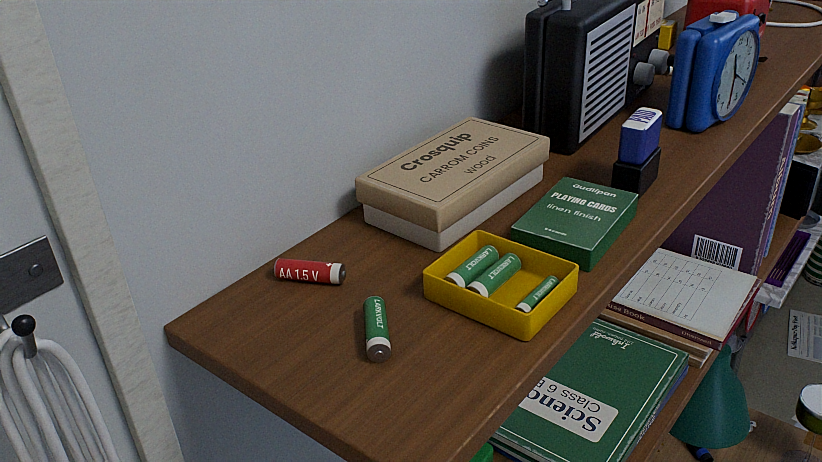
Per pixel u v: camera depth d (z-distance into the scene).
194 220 0.464
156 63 0.409
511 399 0.400
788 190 1.118
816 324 2.734
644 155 0.554
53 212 0.379
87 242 0.396
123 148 0.409
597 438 0.733
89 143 0.392
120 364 0.438
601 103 0.659
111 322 0.423
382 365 0.423
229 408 0.544
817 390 1.220
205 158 0.456
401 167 0.557
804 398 1.206
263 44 0.465
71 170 0.376
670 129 0.684
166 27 0.407
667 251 0.993
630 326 0.892
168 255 0.456
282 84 0.489
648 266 0.965
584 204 0.534
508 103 0.738
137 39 0.396
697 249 1.002
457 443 0.369
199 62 0.431
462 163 0.556
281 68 0.484
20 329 0.337
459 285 0.463
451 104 0.656
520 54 0.727
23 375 0.358
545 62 0.617
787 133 0.857
